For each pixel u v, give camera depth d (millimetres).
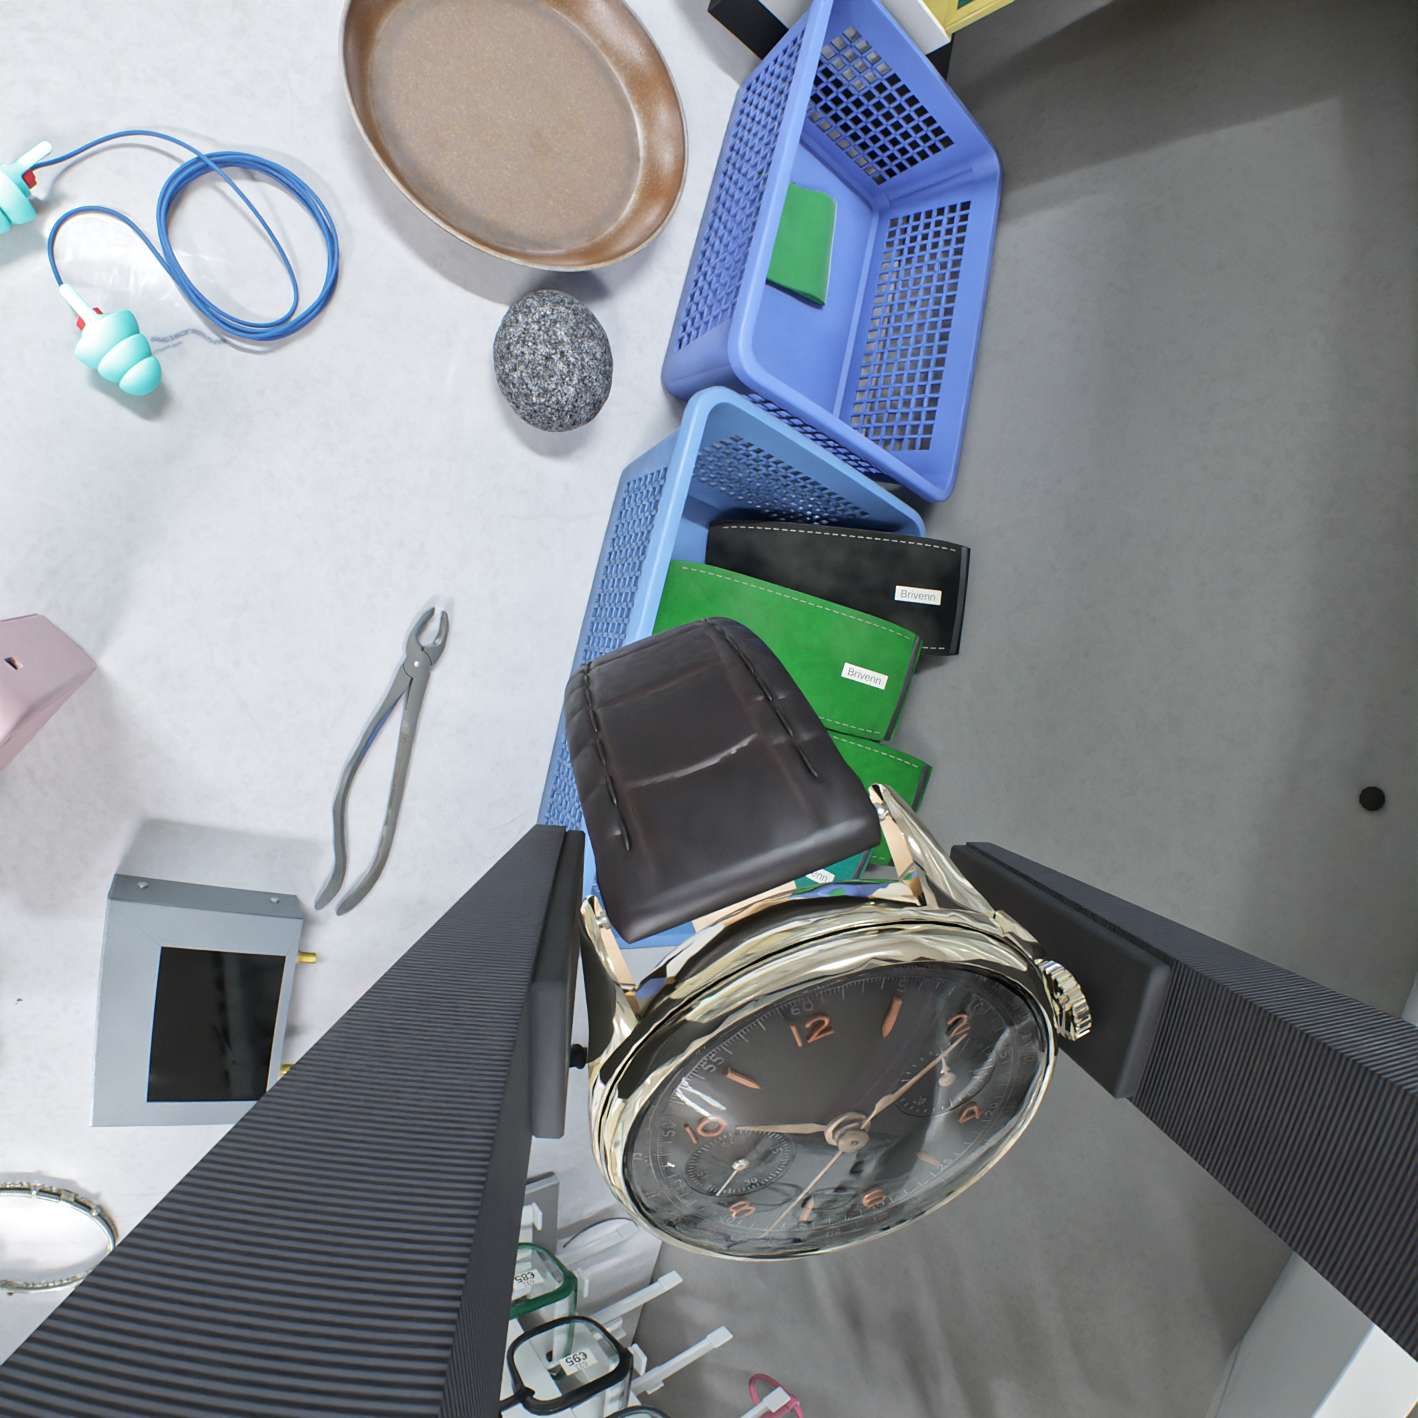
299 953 321
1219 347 324
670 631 62
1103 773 365
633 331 385
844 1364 419
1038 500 412
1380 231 253
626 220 355
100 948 271
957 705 446
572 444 379
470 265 316
